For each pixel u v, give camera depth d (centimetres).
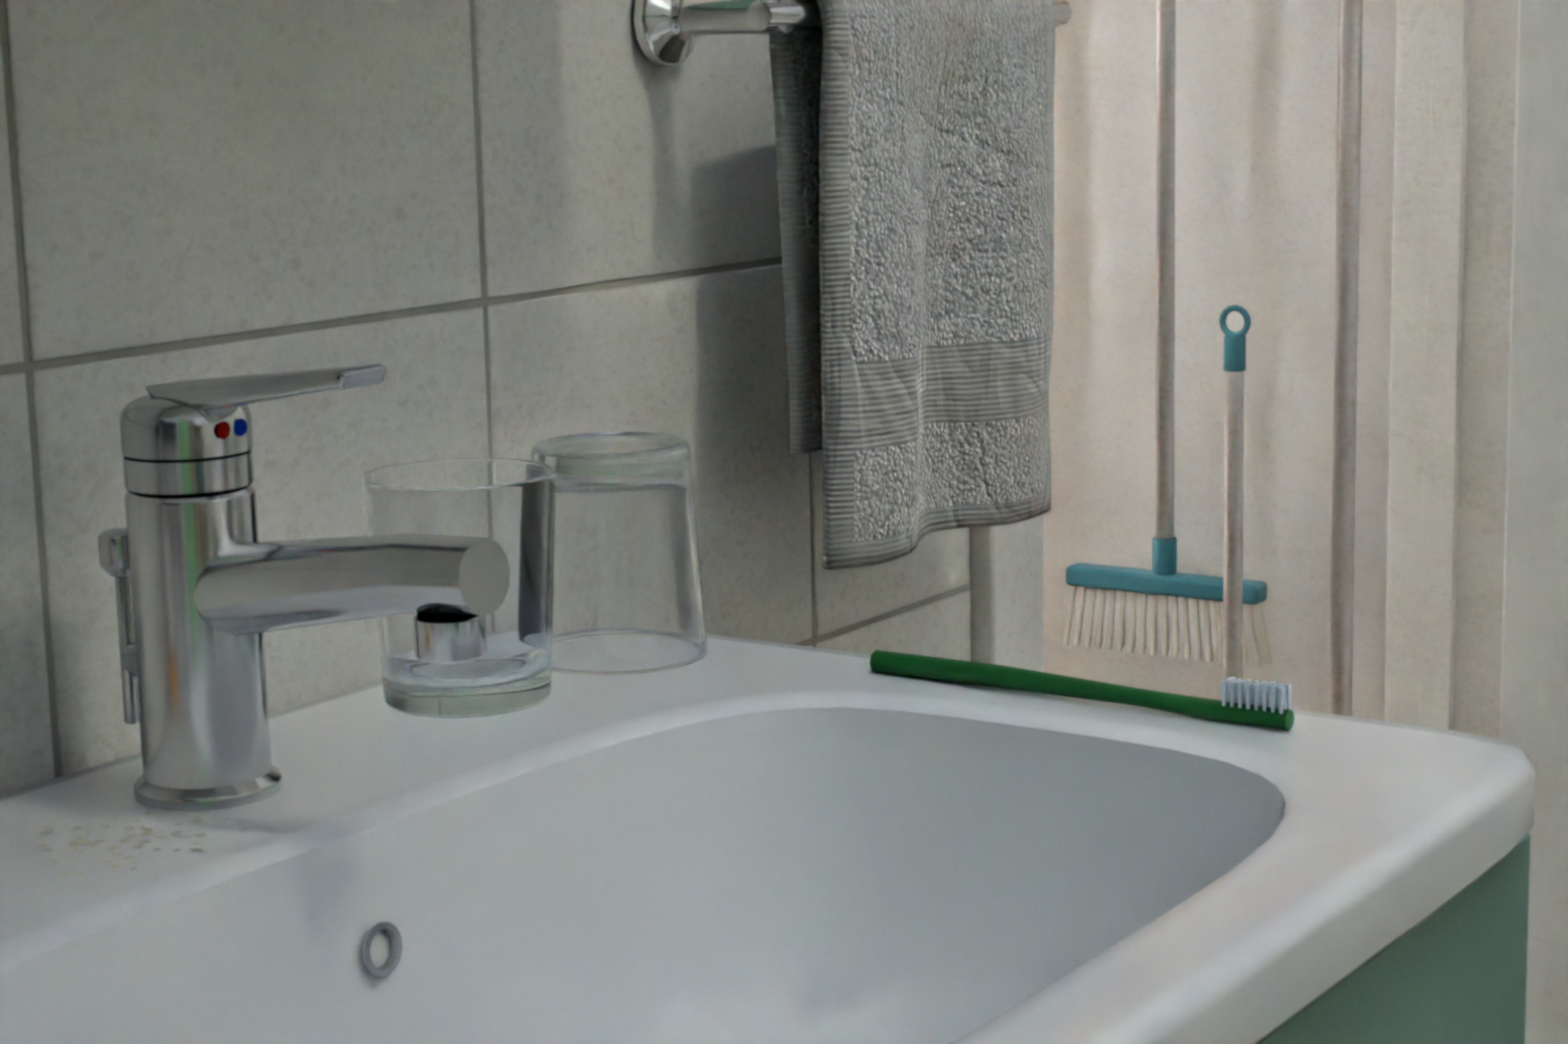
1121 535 271.9
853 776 108.1
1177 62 260.3
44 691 98.7
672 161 127.5
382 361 112.2
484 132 116.2
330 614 90.5
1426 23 227.1
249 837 90.8
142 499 93.0
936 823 106.7
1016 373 137.6
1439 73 225.9
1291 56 253.6
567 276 121.7
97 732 101.0
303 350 108.3
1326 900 81.8
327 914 91.2
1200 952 77.5
